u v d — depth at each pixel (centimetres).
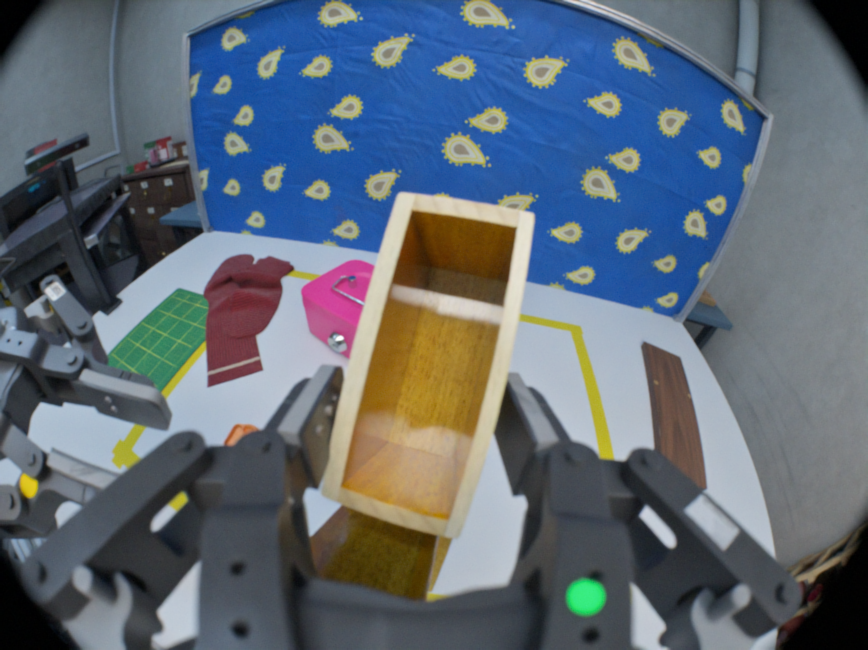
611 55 33.0
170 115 110.0
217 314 46.3
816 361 31.3
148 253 131.2
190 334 41.6
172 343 39.1
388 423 12.0
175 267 58.5
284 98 49.6
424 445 12.6
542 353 49.2
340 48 41.6
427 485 8.9
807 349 36.4
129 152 126.8
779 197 48.8
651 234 53.5
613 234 56.4
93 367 5.7
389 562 7.1
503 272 10.9
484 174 55.2
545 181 53.3
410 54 41.6
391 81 45.7
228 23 35.4
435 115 49.2
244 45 40.2
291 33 39.1
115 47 61.4
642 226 53.1
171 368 35.1
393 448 12.0
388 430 12.3
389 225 8.7
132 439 24.0
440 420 12.8
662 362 47.1
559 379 44.5
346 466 7.5
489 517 26.6
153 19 59.5
